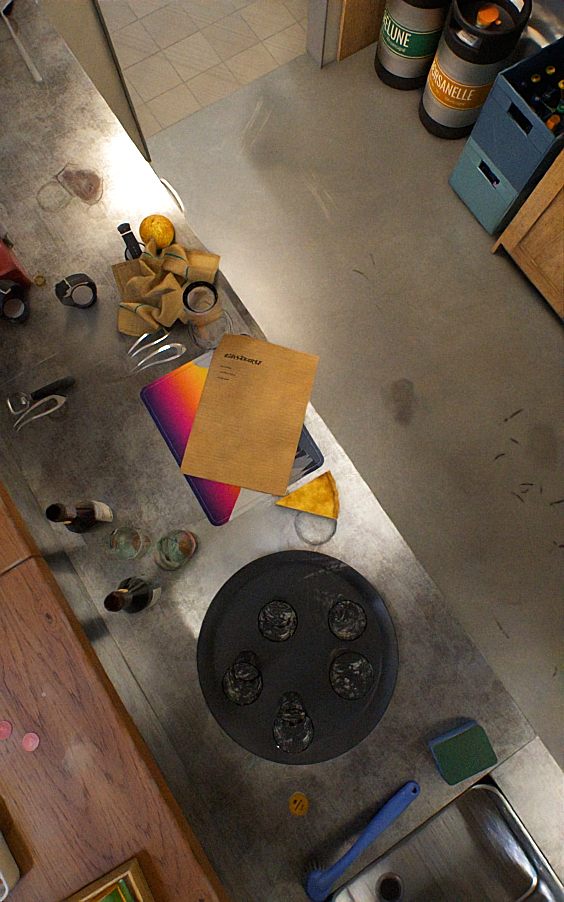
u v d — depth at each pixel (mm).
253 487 960
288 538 948
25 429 986
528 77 1756
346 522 955
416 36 1992
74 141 1113
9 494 867
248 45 2276
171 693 894
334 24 2101
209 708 870
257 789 865
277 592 925
